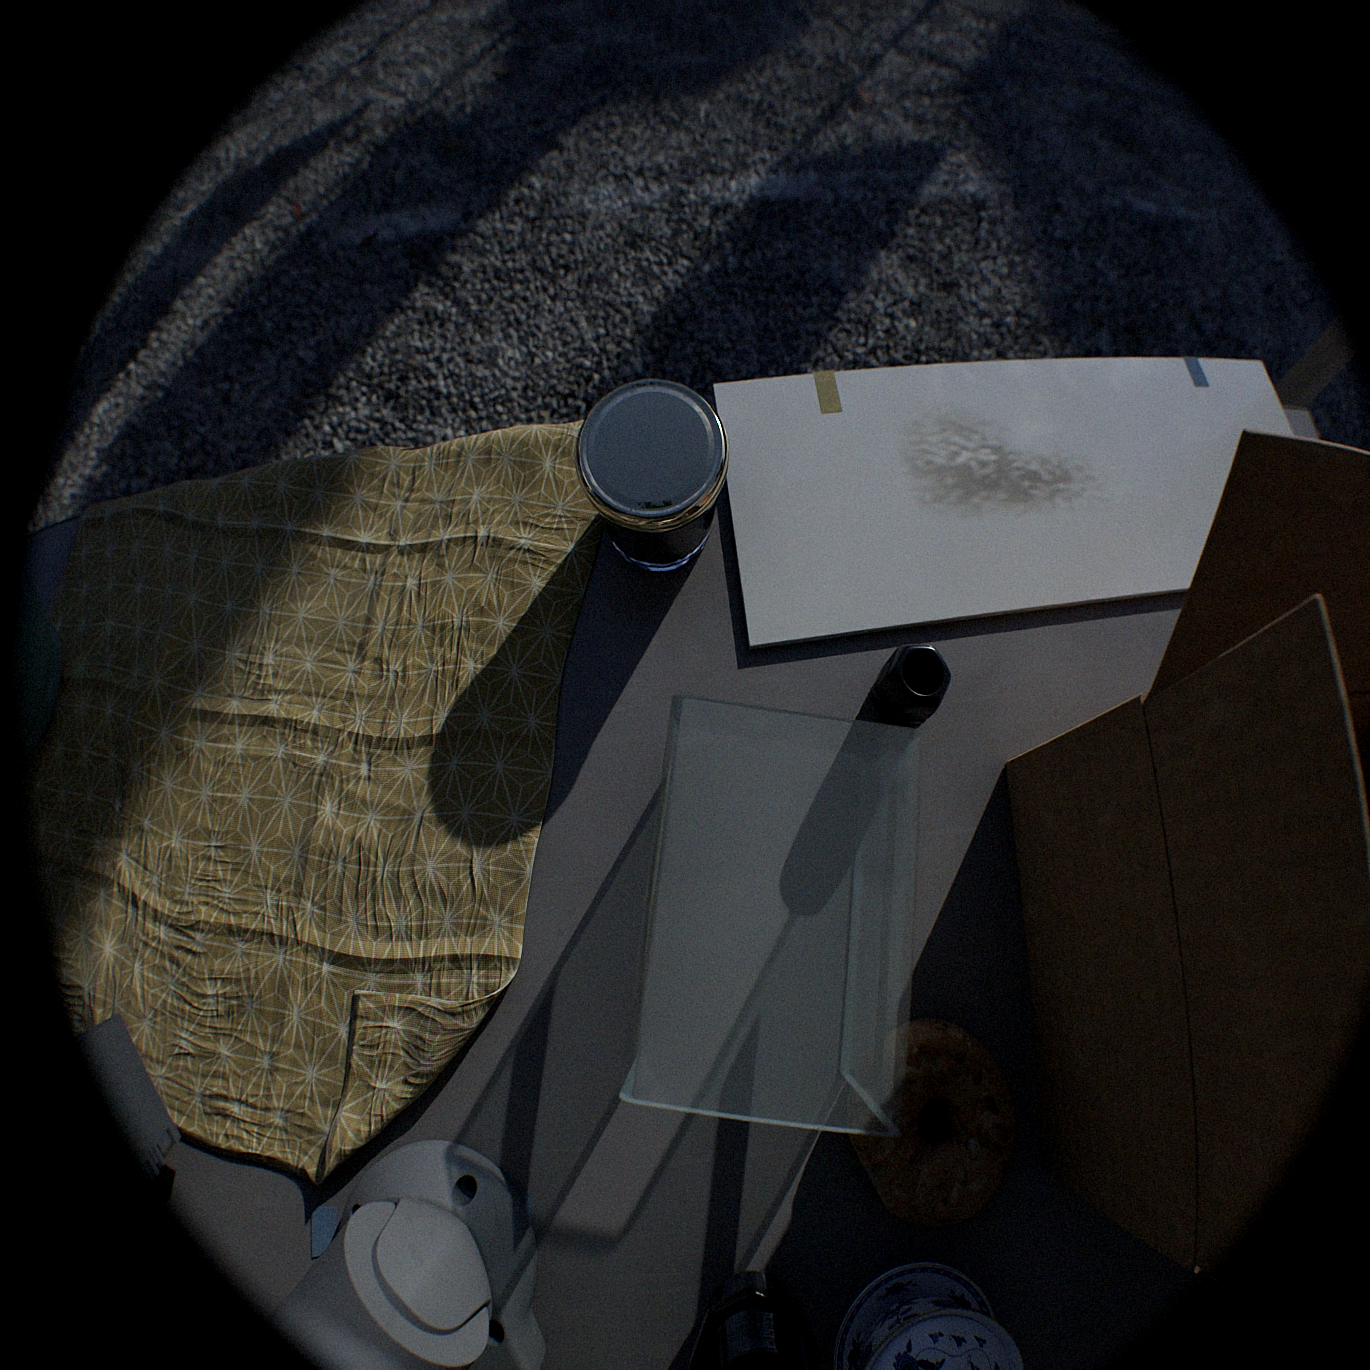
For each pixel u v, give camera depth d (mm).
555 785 351
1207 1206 184
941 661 328
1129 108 1512
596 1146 305
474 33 1520
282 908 328
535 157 1361
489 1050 316
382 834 340
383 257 1278
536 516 392
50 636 344
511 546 387
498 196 1337
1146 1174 223
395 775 349
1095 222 1362
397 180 1343
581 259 1282
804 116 1415
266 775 347
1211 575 209
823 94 1451
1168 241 1368
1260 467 188
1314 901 148
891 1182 280
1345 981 133
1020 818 340
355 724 356
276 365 1202
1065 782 295
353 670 364
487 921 331
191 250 1300
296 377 1194
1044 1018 311
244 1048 309
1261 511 196
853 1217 299
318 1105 304
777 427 407
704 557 389
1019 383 422
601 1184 301
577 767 354
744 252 1312
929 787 355
